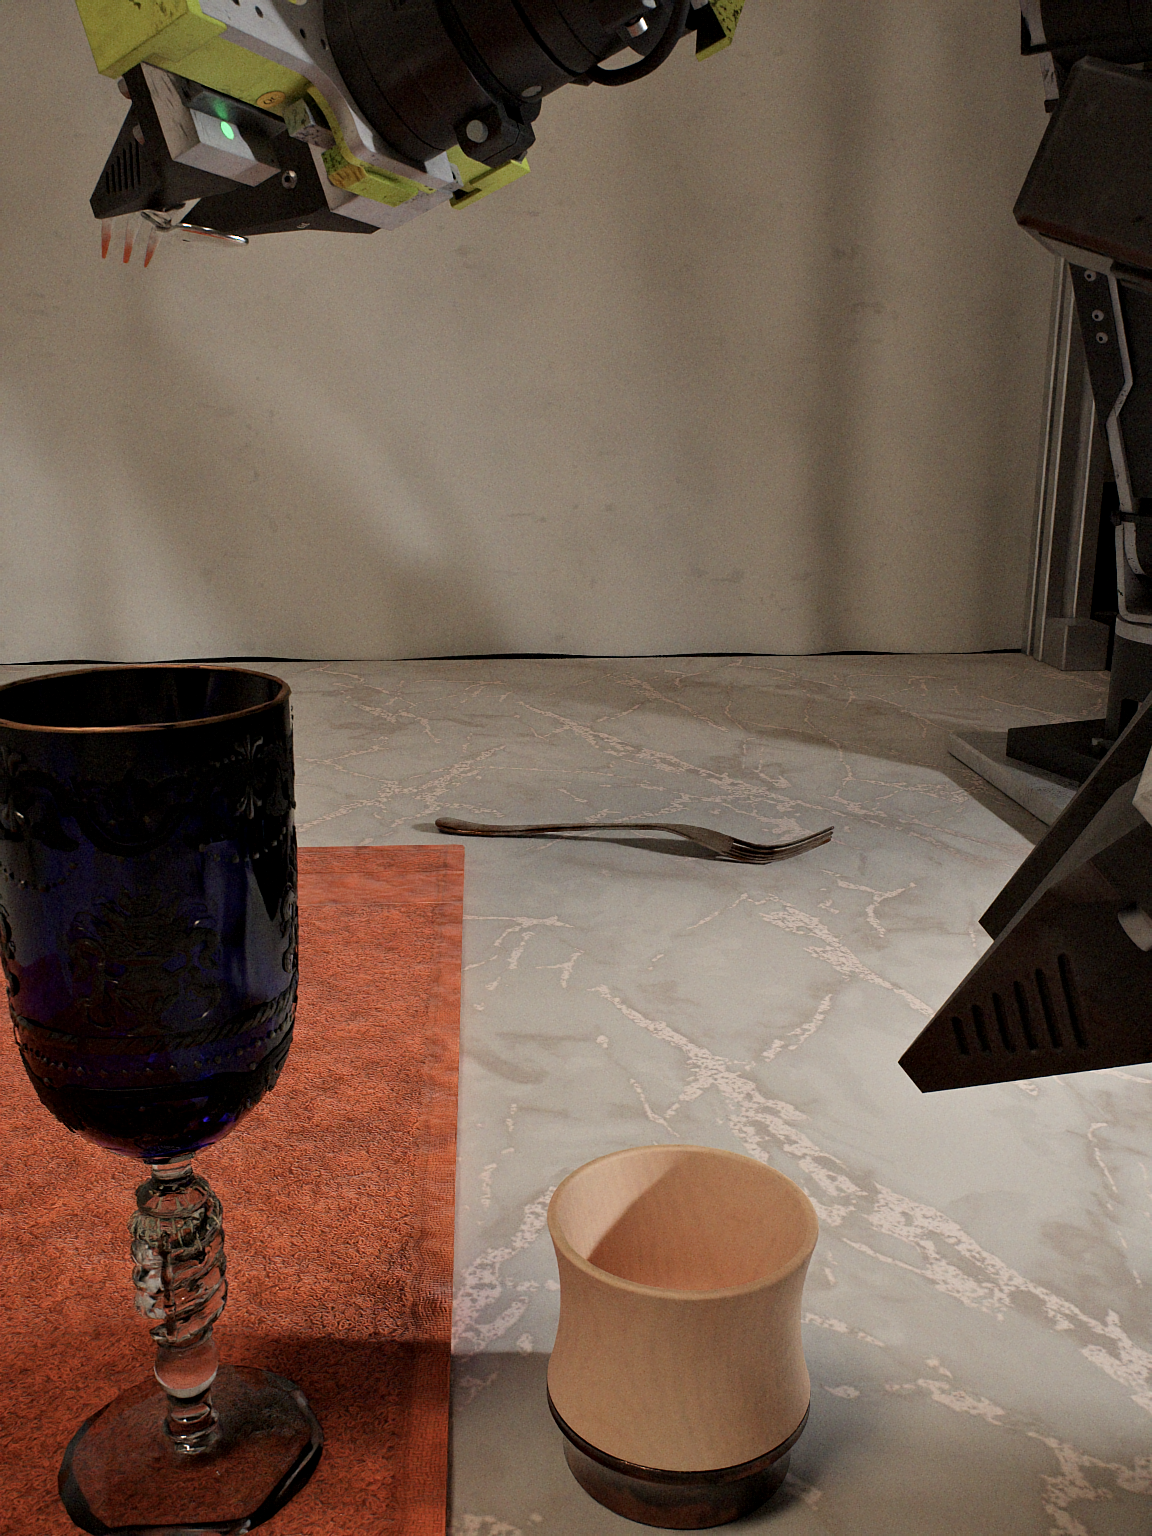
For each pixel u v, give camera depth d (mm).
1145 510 723
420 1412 305
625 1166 310
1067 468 1118
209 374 1101
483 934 581
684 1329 266
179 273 1078
